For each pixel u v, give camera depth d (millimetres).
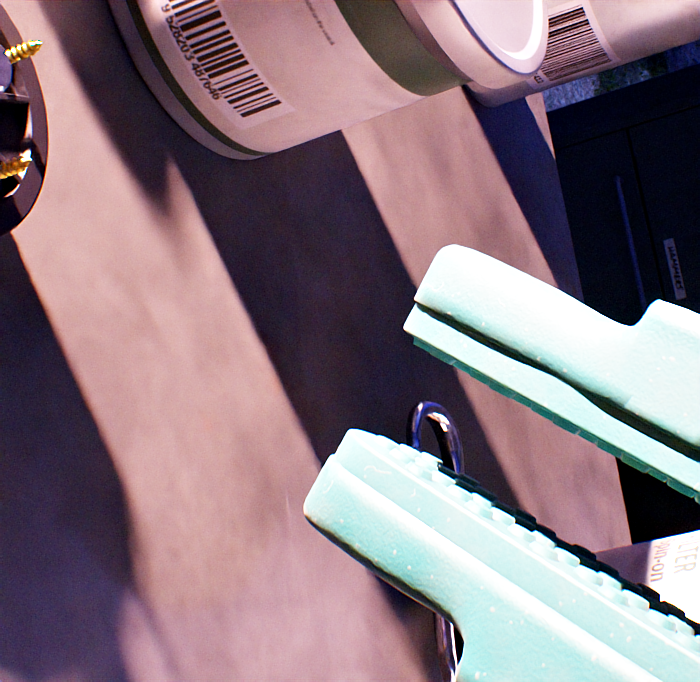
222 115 330
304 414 351
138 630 265
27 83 250
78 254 284
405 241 441
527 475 480
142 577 271
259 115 331
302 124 337
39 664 237
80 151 295
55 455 259
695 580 403
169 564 281
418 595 126
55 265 276
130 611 265
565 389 124
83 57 306
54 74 294
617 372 121
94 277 287
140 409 288
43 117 252
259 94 324
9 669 230
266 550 316
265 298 350
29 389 257
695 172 2592
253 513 316
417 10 298
